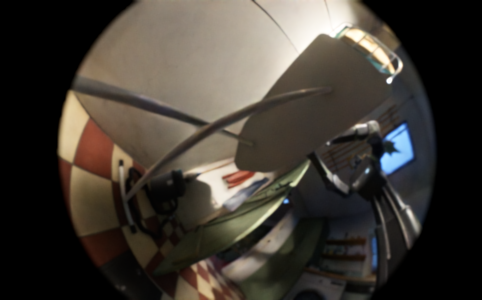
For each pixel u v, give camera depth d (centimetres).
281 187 69.0
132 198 17.4
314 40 10.7
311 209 181.4
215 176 129.8
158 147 41.5
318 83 20.8
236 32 11.9
